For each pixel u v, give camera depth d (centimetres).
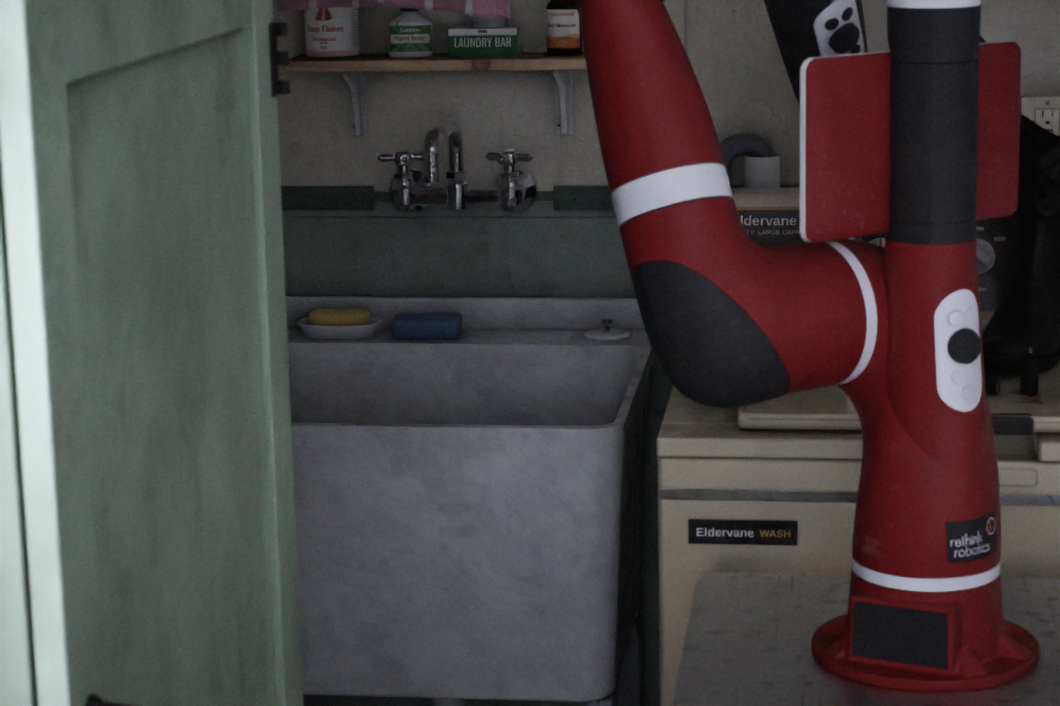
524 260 329.0
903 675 206.8
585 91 323.0
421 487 276.5
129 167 141.9
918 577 207.3
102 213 136.8
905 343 206.3
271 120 175.0
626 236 205.1
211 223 160.6
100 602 136.8
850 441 250.5
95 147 135.4
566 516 275.1
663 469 253.9
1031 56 314.3
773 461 252.2
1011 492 249.5
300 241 332.6
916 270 204.6
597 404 318.7
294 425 276.5
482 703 343.5
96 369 135.8
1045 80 314.7
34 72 123.3
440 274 331.0
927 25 200.0
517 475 274.5
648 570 336.0
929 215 203.4
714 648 217.6
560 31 315.1
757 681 208.8
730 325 200.4
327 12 316.2
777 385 204.3
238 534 168.4
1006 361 266.9
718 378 201.5
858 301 206.5
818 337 204.3
